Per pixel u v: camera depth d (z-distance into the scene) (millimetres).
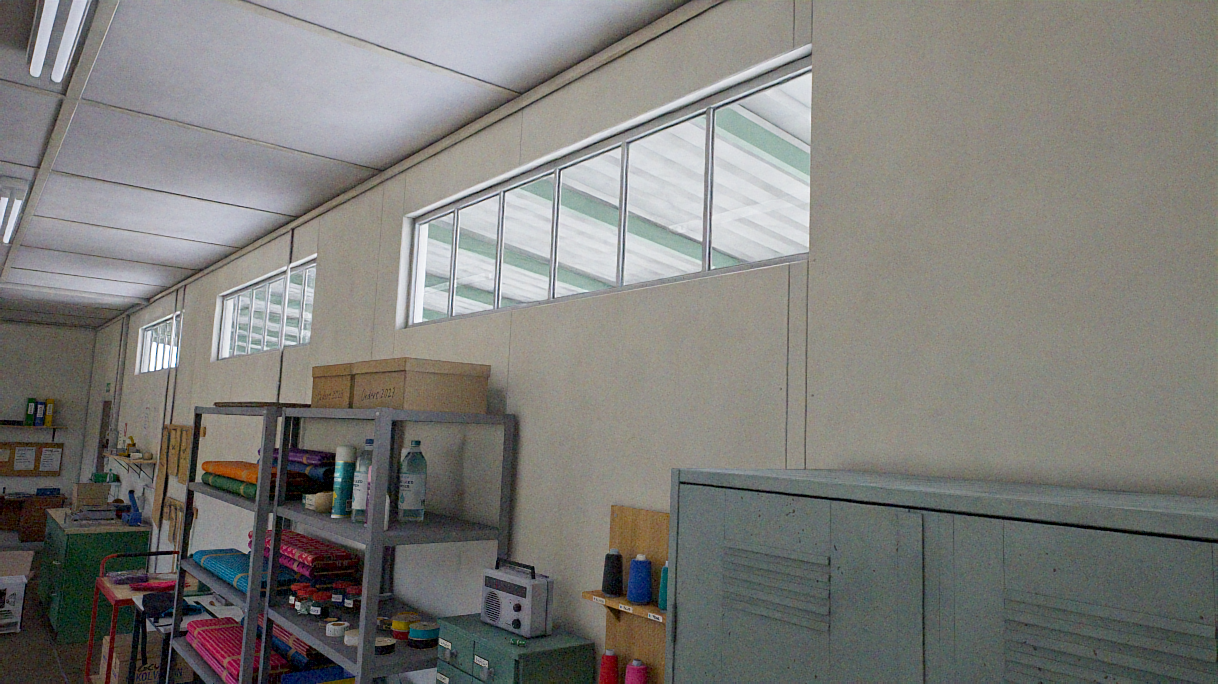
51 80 2702
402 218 3589
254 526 3049
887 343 1632
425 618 2919
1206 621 794
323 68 2711
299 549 3474
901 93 1666
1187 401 1227
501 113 2939
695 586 1327
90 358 11456
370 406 2654
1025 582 927
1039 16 1462
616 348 2311
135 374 8696
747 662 1227
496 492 2738
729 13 2089
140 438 8019
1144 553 840
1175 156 1273
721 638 1272
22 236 5529
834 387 1720
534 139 2780
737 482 1279
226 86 2894
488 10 2288
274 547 3048
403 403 2481
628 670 2006
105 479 8631
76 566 6746
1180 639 809
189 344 6729
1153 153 1297
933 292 1565
